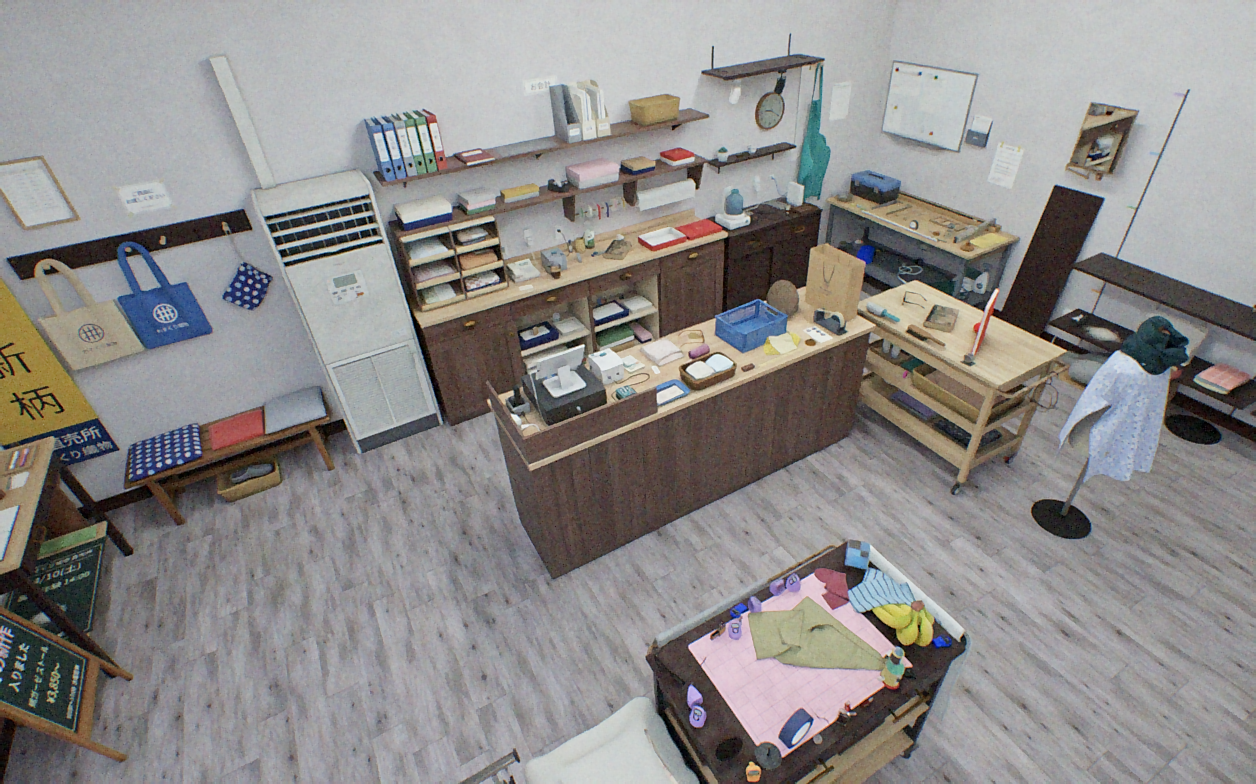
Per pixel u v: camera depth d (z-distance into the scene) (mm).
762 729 1977
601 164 4456
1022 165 4763
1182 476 3857
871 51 5327
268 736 2883
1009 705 2824
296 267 3593
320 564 3658
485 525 3831
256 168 3509
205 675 3140
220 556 3744
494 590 3453
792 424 3850
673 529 3731
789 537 3639
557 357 3110
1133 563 3381
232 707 3002
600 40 4168
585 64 4197
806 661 2131
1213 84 3665
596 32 4130
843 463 4097
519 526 3811
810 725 1937
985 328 3539
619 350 5105
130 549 3780
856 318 3810
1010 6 4470
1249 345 3924
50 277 3358
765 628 2252
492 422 4622
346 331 3919
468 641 3215
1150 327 2854
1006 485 3872
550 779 2060
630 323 5449
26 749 2893
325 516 3959
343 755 2800
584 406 3192
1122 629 3084
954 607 3227
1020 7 4416
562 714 2894
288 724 2923
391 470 4266
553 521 3216
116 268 3481
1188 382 3970
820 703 2032
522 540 3723
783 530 3682
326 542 3789
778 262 5408
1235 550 3413
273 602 3465
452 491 4077
